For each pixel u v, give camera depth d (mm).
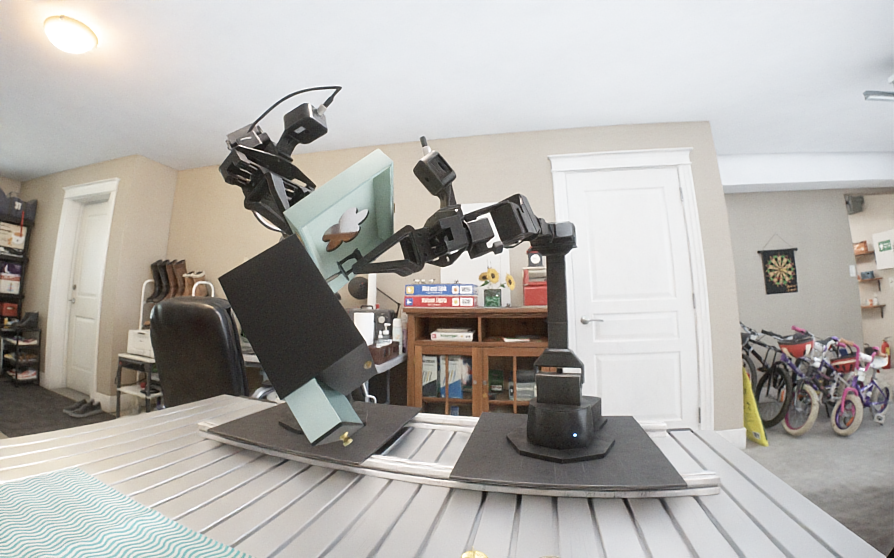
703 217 2451
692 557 355
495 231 2749
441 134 2945
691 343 2307
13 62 1609
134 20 1521
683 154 2548
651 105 2415
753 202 3326
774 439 2104
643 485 486
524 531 450
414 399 2237
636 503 492
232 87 2197
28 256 3366
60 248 3198
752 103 2271
